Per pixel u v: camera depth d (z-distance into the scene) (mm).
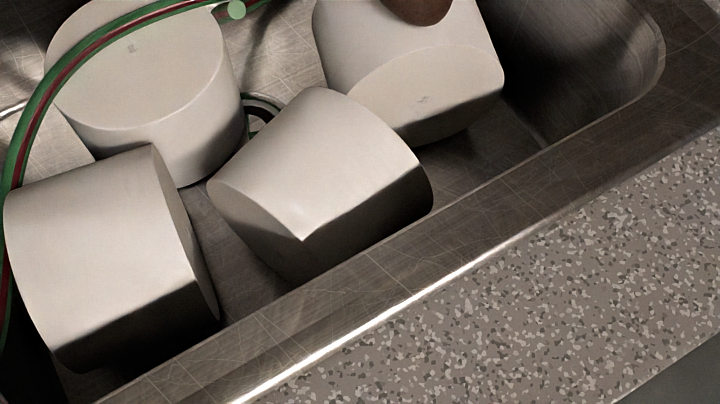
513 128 596
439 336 342
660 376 1222
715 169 383
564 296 351
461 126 575
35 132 482
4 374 438
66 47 514
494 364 336
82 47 494
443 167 579
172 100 491
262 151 442
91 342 422
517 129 595
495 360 337
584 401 328
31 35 564
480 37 495
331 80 520
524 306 349
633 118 395
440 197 567
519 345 340
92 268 408
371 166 436
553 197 372
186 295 428
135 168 436
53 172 580
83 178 437
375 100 510
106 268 410
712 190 377
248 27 648
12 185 469
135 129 483
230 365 334
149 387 330
